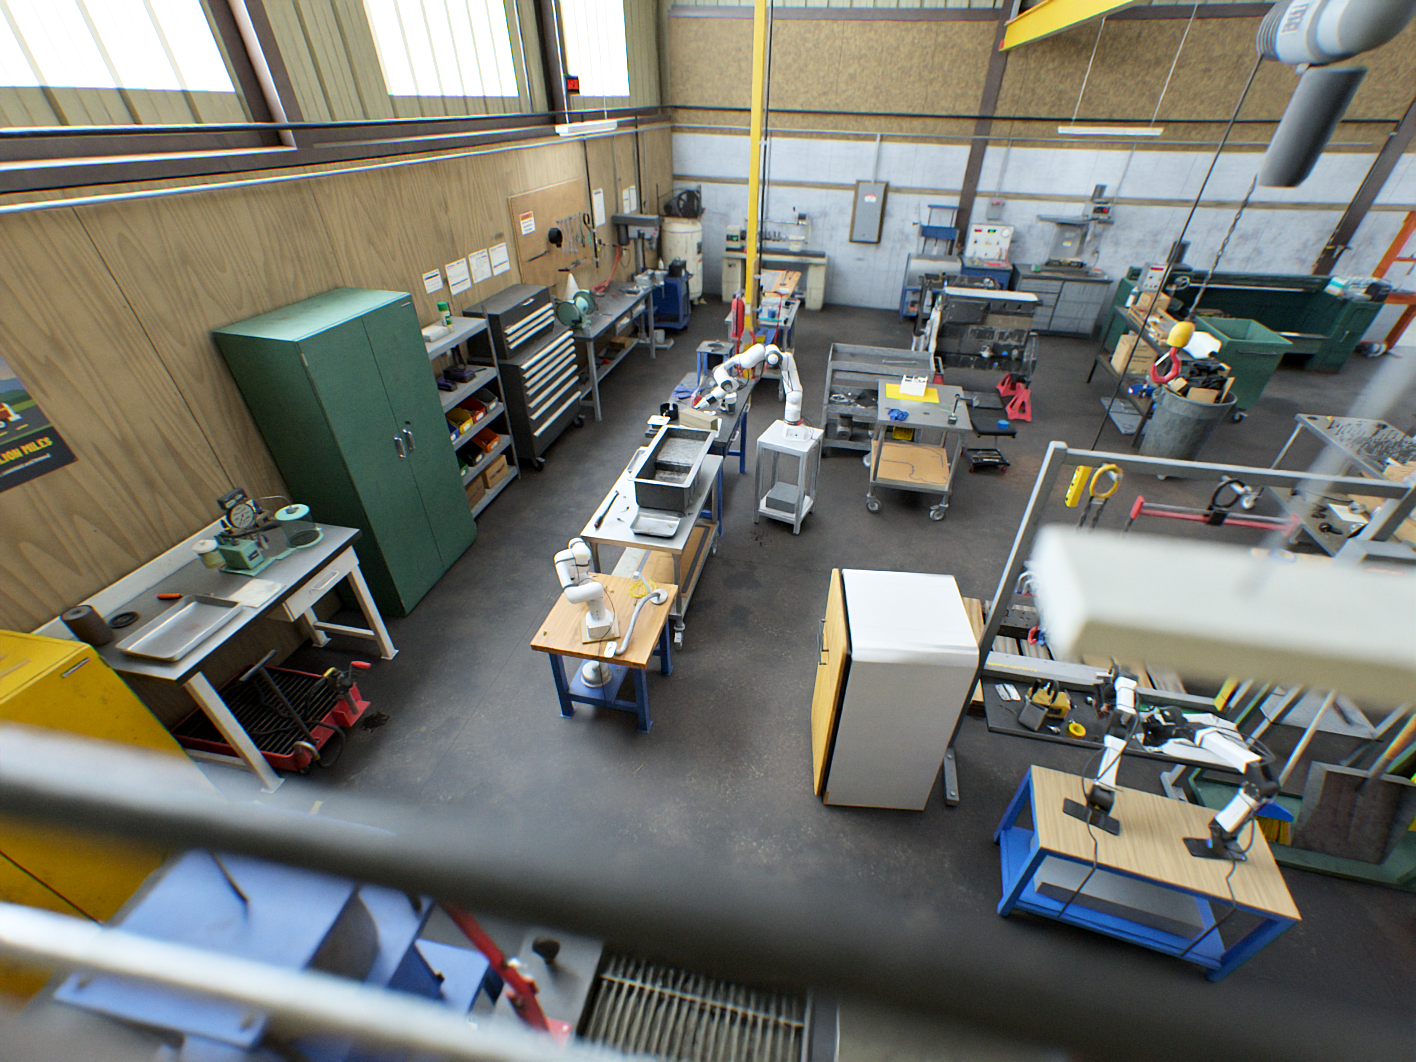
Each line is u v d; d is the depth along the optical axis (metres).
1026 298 6.372
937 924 2.654
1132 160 8.488
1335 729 3.234
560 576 2.979
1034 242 9.247
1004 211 9.091
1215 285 9.146
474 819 2.971
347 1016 0.377
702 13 8.440
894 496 5.461
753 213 5.724
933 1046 1.591
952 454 6.129
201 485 3.103
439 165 4.474
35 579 2.532
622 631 3.157
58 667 2.245
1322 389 7.773
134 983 0.393
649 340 8.444
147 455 2.854
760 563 4.642
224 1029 1.062
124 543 2.812
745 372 6.641
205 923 1.189
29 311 2.413
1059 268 8.861
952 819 3.041
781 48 8.482
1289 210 8.509
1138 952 2.597
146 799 0.248
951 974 0.206
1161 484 5.768
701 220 9.942
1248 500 5.410
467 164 4.776
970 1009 0.201
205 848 0.238
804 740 3.391
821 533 4.976
